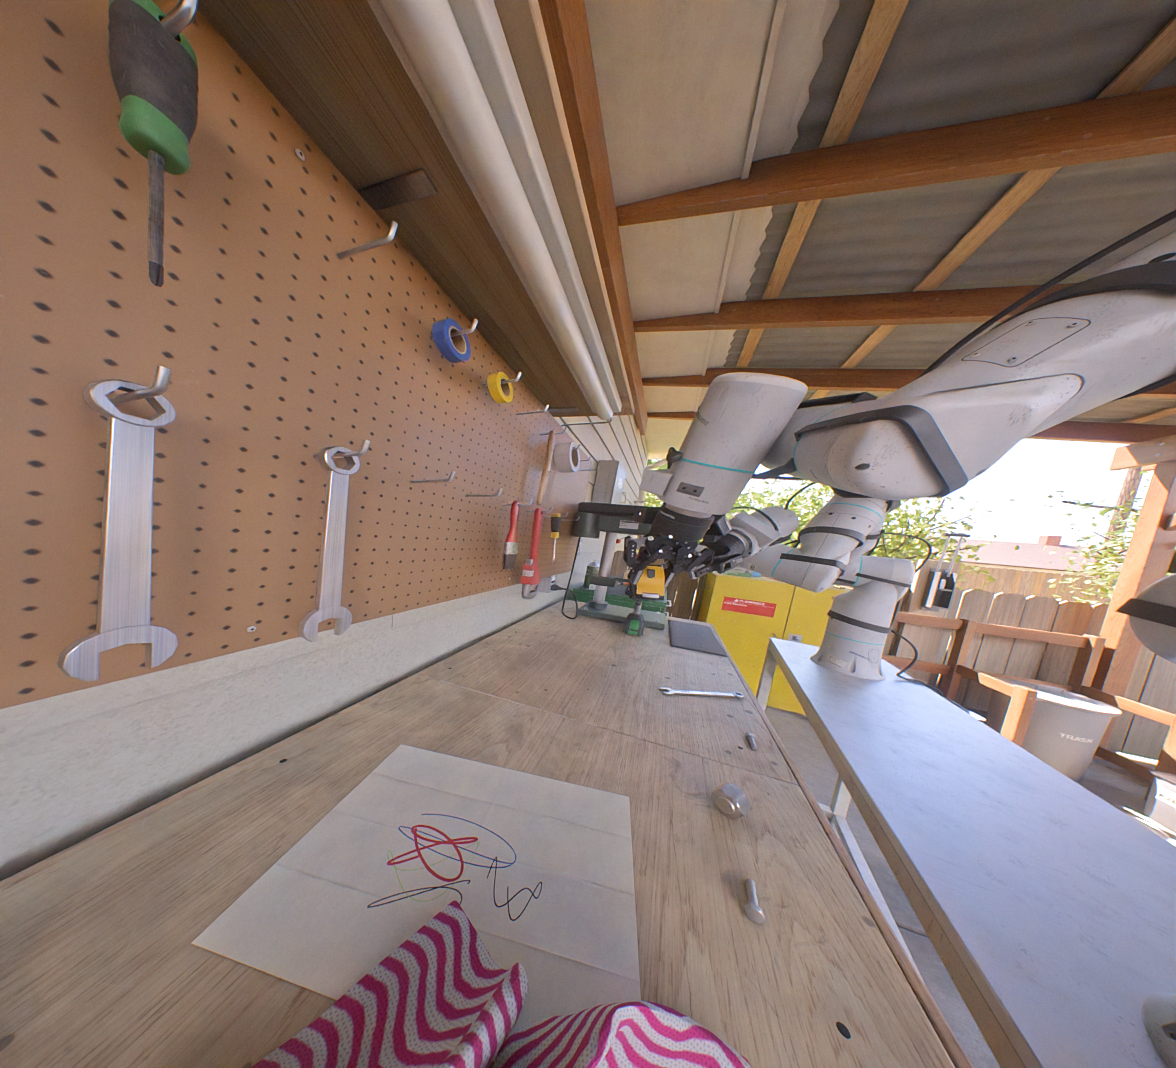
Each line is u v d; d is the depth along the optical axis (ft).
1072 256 3.504
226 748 1.237
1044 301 0.718
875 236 3.654
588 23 2.305
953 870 1.018
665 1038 0.570
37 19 0.581
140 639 0.735
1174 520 5.506
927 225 3.469
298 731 1.486
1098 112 2.389
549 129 0.991
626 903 0.850
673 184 3.270
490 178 1.009
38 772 0.858
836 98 2.675
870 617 2.720
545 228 1.235
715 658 2.902
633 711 1.835
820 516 2.237
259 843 0.908
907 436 0.734
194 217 0.793
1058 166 2.536
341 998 0.629
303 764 1.207
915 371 5.631
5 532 0.647
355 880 0.839
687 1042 0.568
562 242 1.293
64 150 0.627
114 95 0.664
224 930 0.715
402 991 0.646
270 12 0.814
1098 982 0.765
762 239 3.916
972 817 1.253
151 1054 0.548
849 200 3.355
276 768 1.176
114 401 0.703
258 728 1.332
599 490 5.661
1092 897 0.975
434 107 0.866
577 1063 0.502
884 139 2.789
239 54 0.895
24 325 0.624
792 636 6.435
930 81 2.496
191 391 0.845
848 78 2.503
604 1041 0.524
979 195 3.140
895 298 4.243
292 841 0.923
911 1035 0.662
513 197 1.075
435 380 1.611
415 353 1.469
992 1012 0.726
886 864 3.453
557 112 0.950
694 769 1.401
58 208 0.632
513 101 0.883
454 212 1.284
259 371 0.967
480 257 1.484
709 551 1.568
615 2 2.204
